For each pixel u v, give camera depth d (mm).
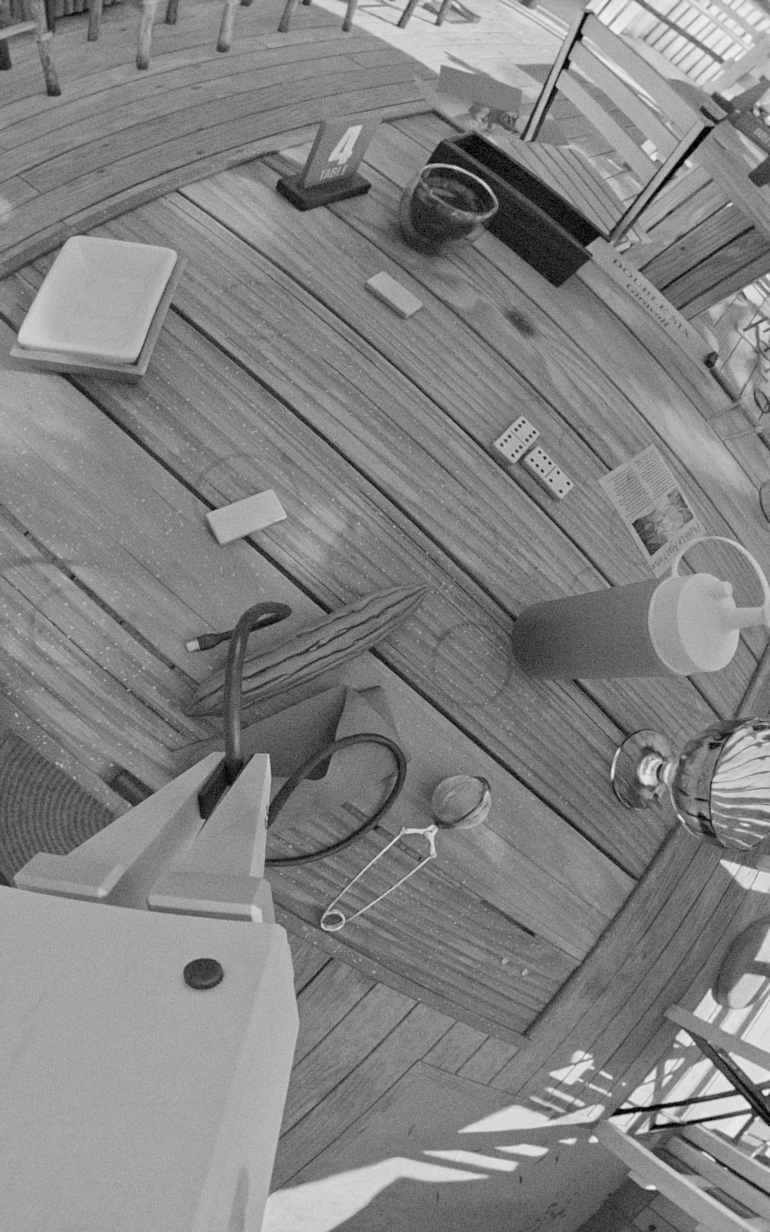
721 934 1538
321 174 394
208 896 94
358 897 379
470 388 457
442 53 1580
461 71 1236
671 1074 1433
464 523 439
